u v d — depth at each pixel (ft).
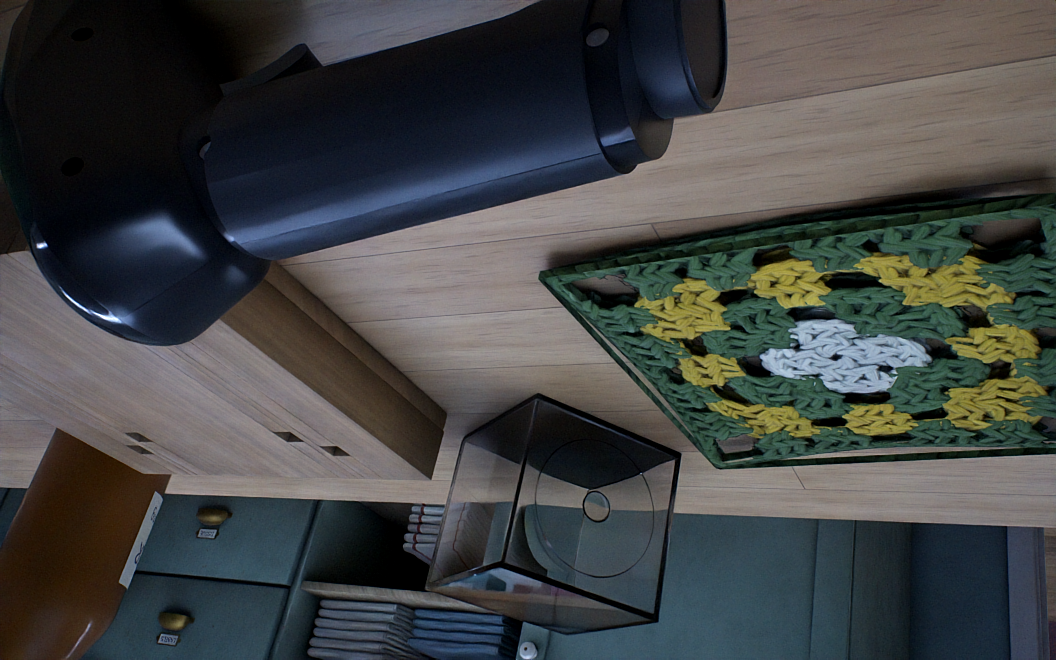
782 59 0.728
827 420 1.233
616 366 1.227
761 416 1.229
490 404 1.415
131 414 1.439
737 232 0.925
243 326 1.109
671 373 1.210
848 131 0.780
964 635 6.696
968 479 1.307
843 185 0.838
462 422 1.499
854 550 5.231
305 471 1.512
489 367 1.306
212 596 7.038
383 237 1.068
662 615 5.483
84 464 1.788
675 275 0.987
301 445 1.404
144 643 7.102
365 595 6.582
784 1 0.681
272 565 6.932
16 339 1.262
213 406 1.334
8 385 1.437
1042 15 0.649
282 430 1.363
